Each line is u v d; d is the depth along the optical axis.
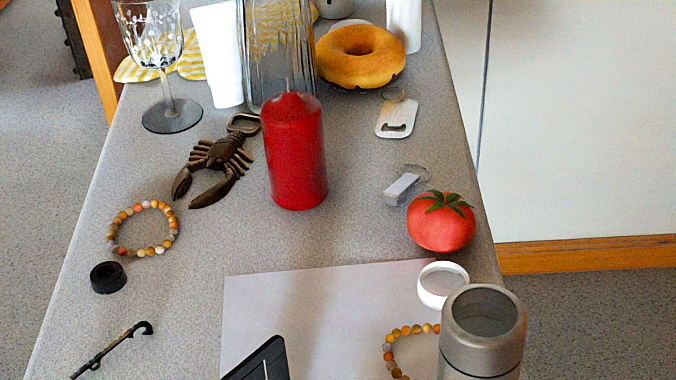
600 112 1.540
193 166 0.755
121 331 0.610
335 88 0.846
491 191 1.670
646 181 1.660
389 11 0.879
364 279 0.637
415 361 0.572
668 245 1.764
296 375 0.568
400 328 0.596
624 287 1.769
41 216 2.071
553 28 1.417
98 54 1.456
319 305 0.619
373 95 0.845
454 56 1.451
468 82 1.489
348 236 0.678
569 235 1.760
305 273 0.646
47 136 2.353
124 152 0.790
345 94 0.849
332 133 0.795
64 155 2.274
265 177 0.747
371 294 0.624
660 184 1.666
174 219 0.698
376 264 0.650
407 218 0.648
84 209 0.728
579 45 1.441
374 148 0.772
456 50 1.443
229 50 0.800
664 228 1.752
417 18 0.881
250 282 0.642
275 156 0.668
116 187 0.748
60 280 0.659
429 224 0.625
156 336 0.605
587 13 1.398
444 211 0.629
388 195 0.693
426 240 0.632
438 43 0.923
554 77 1.485
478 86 1.495
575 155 1.610
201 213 0.712
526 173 1.639
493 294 0.459
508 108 1.530
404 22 0.877
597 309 1.724
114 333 0.609
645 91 1.510
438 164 0.747
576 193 1.678
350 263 0.653
